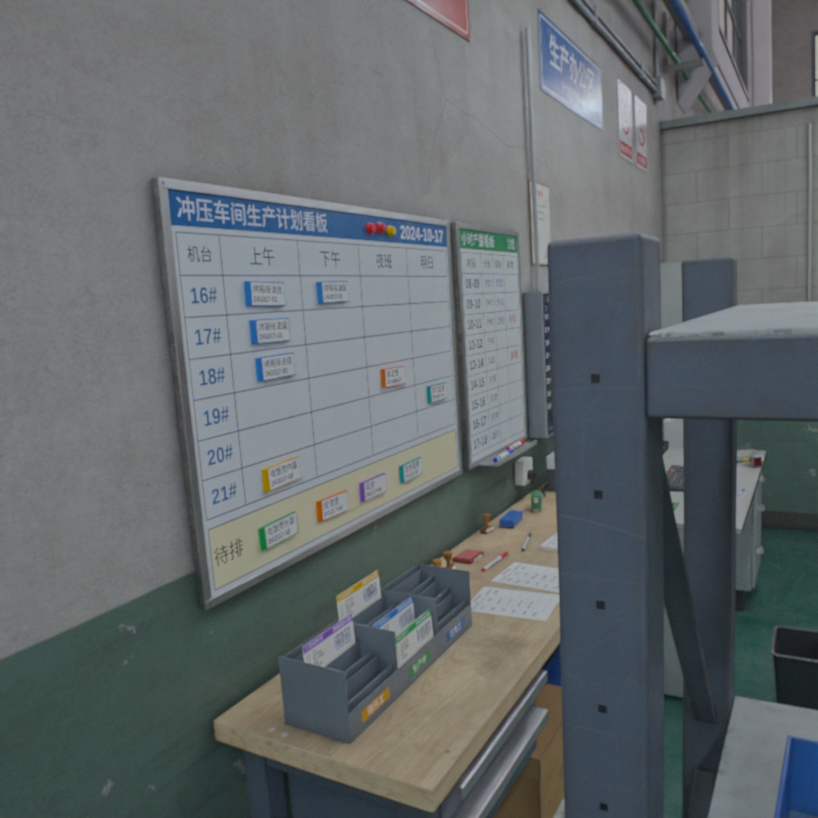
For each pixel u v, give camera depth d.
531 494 2.436
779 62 13.831
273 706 1.327
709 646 0.630
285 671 1.244
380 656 1.340
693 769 0.653
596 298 0.294
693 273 0.588
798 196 4.440
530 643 1.508
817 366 0.259
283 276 1.433
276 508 1.429
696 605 0.630
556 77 2.897
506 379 2.452
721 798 0.527
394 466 1.821
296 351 1.474
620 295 0.289
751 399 0.272
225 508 1.306
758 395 0.270
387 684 1.295
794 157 4.416
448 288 2.062
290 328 1.456
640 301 0.286
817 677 2.496
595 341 0.297
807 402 0.262
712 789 0.639
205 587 1.261
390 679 1.304
